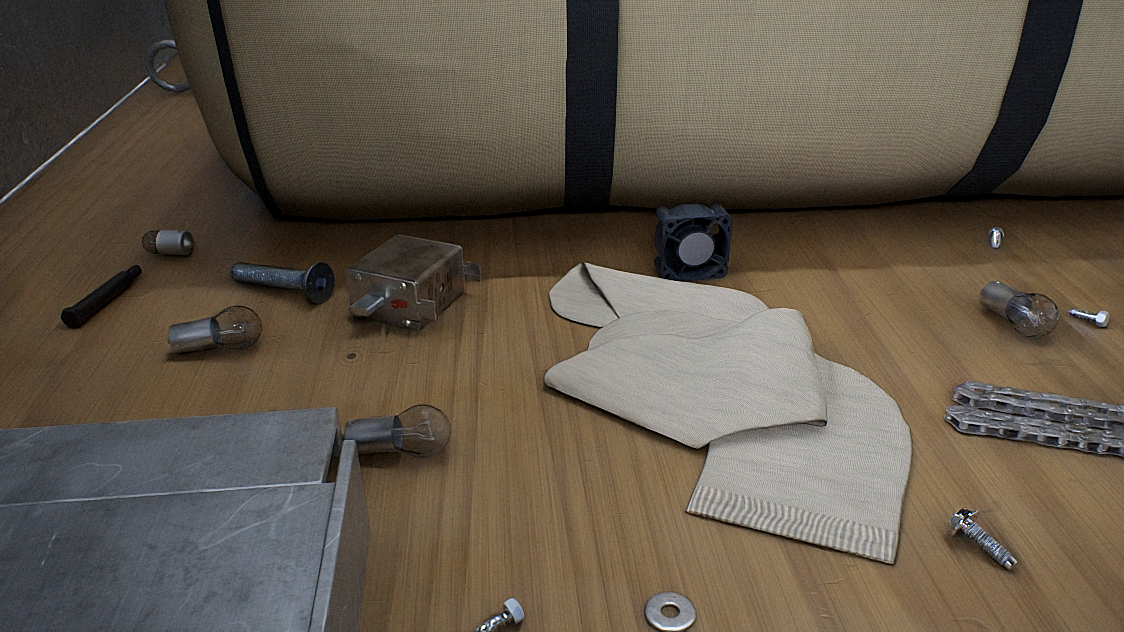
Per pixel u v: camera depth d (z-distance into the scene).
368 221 0.621
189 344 0.465
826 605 0.320
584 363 0.445
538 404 0.429
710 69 0.529
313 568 0.303
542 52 0.515
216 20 0.497
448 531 0.355
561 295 0.519
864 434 0.401
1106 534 0.349
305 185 0.568
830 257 0.562
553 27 0.509
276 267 0.528
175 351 0.466
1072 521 0.355
